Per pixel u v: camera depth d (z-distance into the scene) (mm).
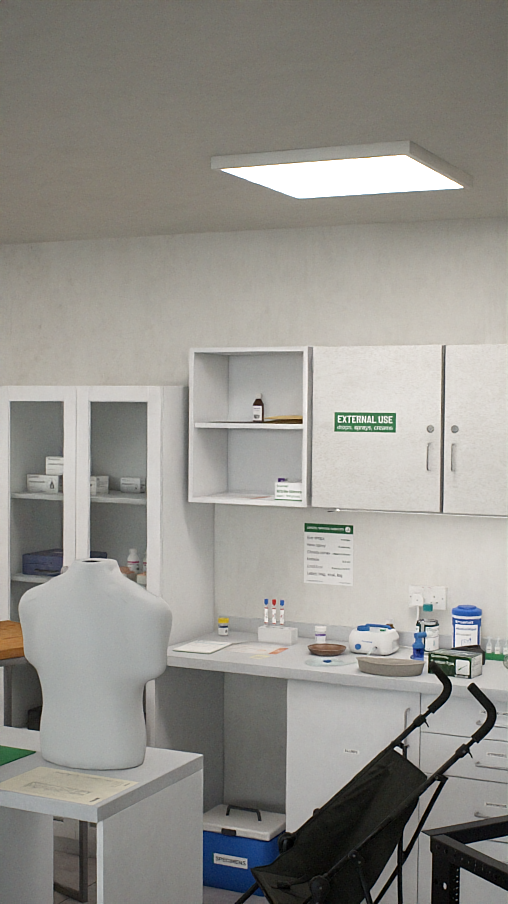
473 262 4878
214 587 5393
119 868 3067
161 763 3349
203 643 5015
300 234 5181
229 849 4855
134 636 3254
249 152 3655
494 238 4840
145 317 5500
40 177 4080
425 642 4829
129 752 3288
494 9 2310
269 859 4802
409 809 3704
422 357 4639
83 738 3276
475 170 3894
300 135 3418
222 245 5333
